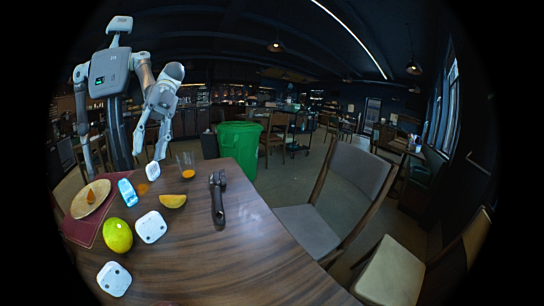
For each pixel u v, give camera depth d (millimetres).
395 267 243
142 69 343
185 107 2793
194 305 71
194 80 6345
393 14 684
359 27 1439
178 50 2818
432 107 1662
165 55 2977
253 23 2162
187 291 89
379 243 407
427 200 732
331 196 1480
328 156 675
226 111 5771
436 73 1000
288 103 5088
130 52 262
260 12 1719
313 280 137
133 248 103
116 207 156
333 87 7617
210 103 5238
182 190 315
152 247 131
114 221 85
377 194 383
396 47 1537
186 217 233
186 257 146
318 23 1906
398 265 244
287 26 2193
